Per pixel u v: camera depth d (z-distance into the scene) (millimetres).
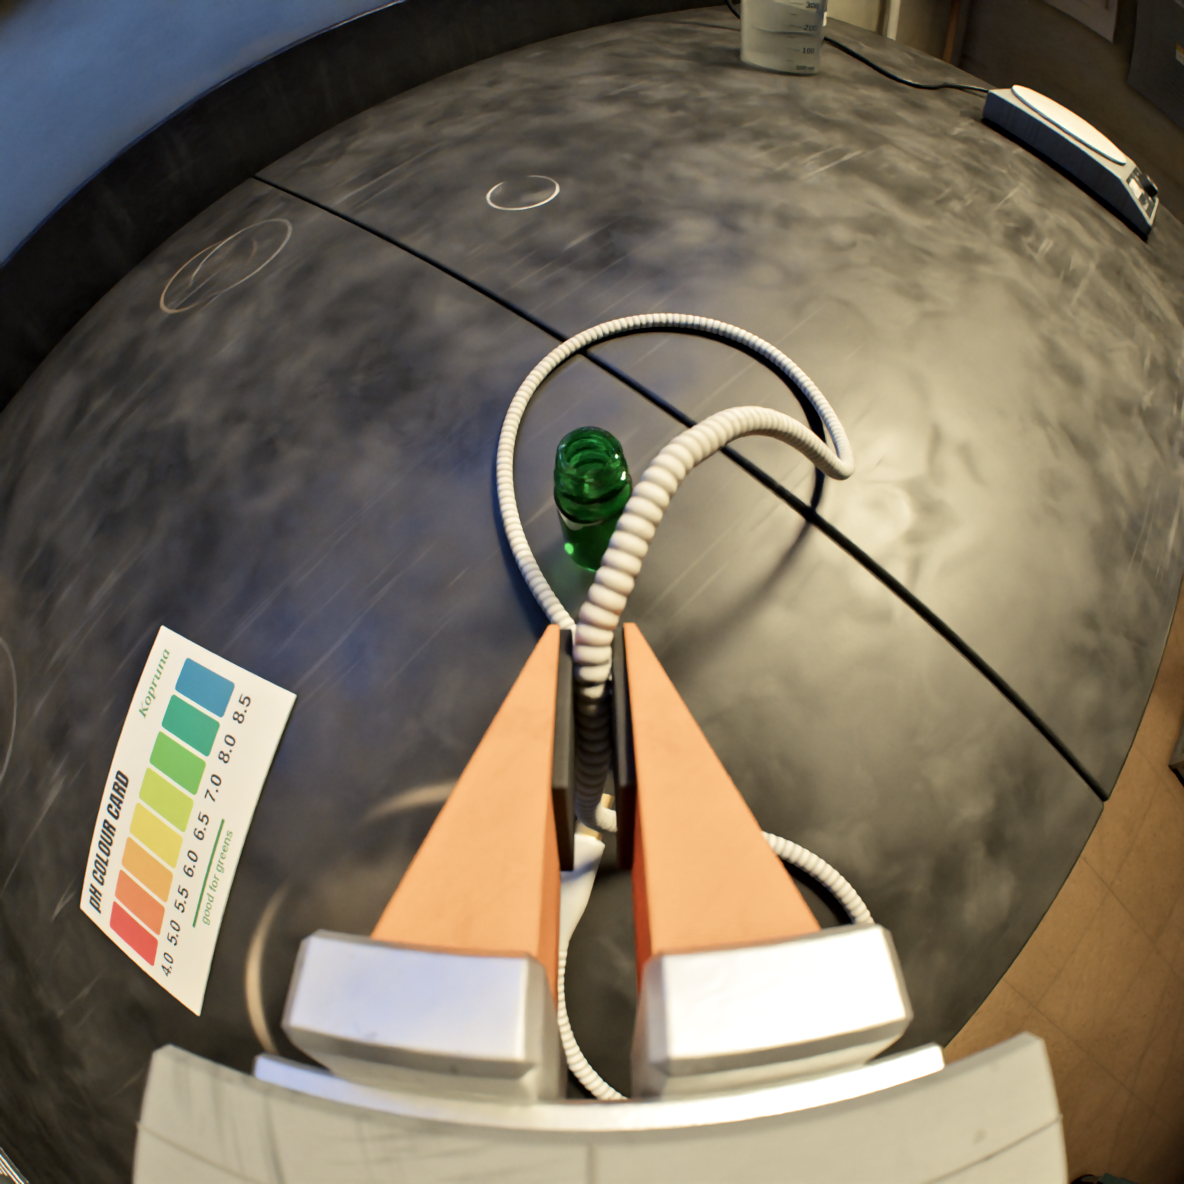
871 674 174
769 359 218
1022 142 324
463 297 246
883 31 698
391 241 272
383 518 206
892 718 168
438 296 248
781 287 236
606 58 370
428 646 188
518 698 80
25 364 283
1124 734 155
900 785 161
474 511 204
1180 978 655
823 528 194
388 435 220
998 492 193
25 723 187
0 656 202
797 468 201
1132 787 897
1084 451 198
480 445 214
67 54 119
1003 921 139
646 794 64
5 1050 114
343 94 340
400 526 204
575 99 330
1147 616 169
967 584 181
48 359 293
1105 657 166
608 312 235
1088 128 280
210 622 197
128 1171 98
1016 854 147
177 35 191
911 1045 128
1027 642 172
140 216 291
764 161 281
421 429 219
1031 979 788
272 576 202
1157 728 932
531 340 232
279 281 270
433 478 210
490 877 54
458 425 218
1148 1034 618
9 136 135
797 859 152
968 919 142
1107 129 733
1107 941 775
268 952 153
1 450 264
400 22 308
